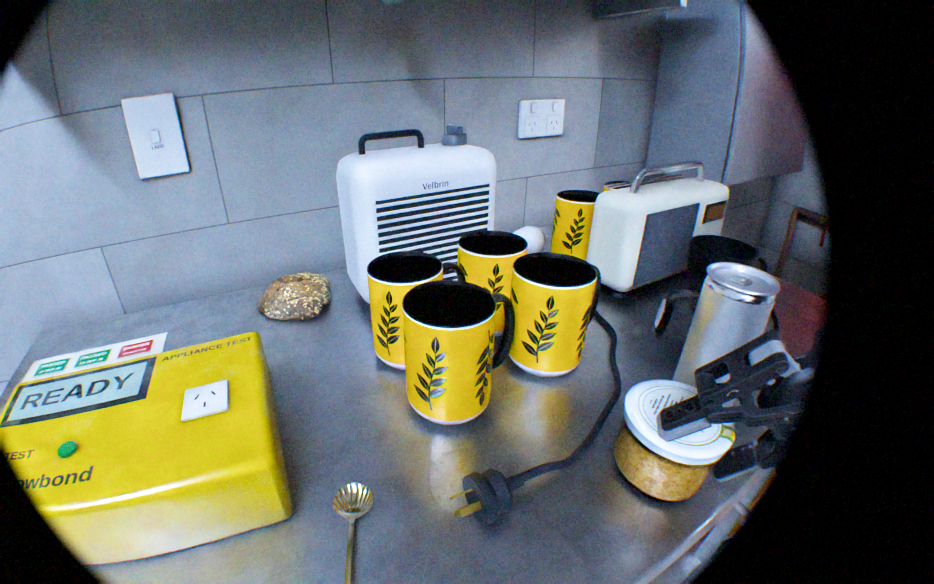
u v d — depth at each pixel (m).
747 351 0.200
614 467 0.303
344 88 0.602
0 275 0.497
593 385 0.397
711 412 0.217
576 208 0.625
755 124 0.725
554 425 0.353
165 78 0.503
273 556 0.254
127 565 0.237
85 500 0.214
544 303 0.373
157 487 0.229
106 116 0.490
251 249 0.640
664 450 0.246
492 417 0.369
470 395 0.340
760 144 0.759
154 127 0.514
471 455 0.330
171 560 0.247
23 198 0.479
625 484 0.287
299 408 0.394
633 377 0.402
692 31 0.729
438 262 0.431
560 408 0.372
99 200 0.525
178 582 0.232
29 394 0.305
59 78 0.448
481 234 0.512
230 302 0.614
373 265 0.440
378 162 0.473
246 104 0.557
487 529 0.267
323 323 0.542
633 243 0.506
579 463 0.312
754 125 0.724
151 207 0.557
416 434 0.355
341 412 0.386
